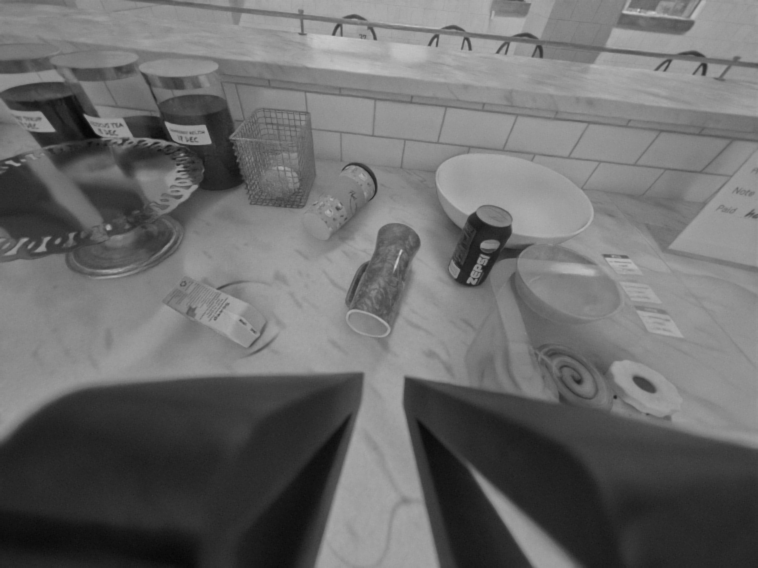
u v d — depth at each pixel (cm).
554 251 43.5
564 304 41.4
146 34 63.2
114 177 38.6
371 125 62.6
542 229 53.2
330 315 39.1
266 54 58.6
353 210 50.1
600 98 53.9
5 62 41.5
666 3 560.9
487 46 366.5
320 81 56.0
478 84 54.4
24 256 28.3
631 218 61.1
